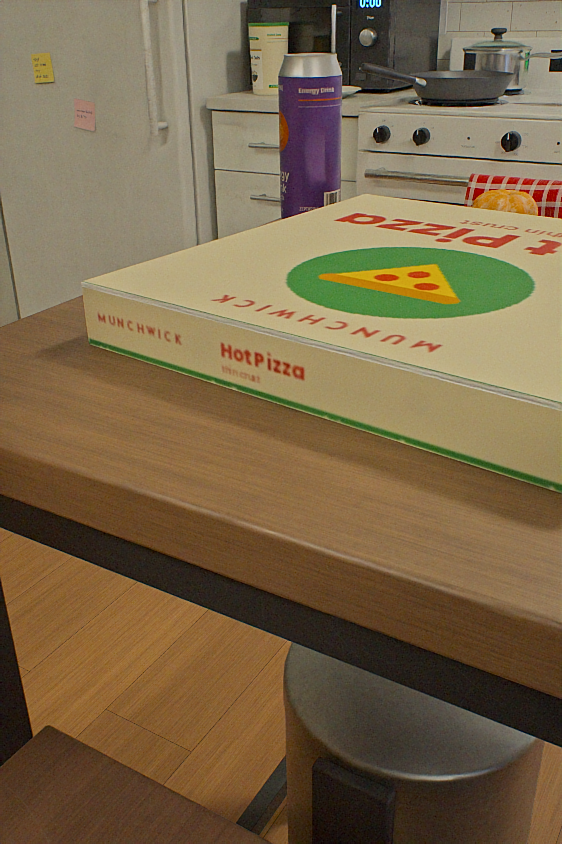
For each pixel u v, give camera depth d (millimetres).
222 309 468
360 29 2138
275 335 436
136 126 2261
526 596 301
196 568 404
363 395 413
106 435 423
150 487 376
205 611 1718
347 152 2086
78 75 2295
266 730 1430
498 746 760
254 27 2160
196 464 394
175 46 2112
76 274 2601
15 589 1795
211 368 475
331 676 831
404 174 1917
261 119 2174
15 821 405
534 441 363
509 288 493
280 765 1131
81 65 2276
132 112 2250
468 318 447
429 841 771
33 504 423
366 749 760
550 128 1776
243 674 1552
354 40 2157
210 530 361
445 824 761
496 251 568
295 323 445
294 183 772
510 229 623
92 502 396
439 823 761
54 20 2264
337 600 338
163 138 2230
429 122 1905
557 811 1276
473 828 772
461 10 2390
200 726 1441
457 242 592
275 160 2200
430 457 396
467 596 304
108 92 2265
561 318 444
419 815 755
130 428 429
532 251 566
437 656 346
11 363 513
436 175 1882
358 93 2230
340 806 766
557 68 2258
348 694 808
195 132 2254
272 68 2195
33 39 2327
